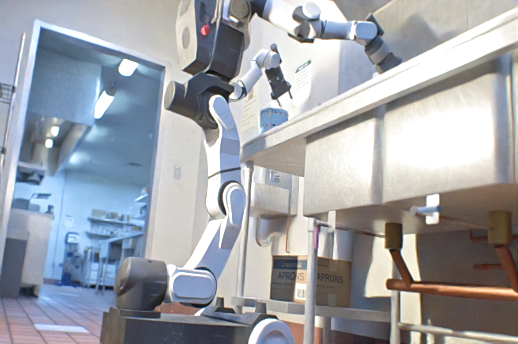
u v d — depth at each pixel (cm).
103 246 947.1
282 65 357.3
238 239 379.8
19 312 367.5
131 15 471.1
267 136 213.6
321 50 312.8
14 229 548.5
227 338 178.5
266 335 182.1
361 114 165.9
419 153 139.9
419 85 137.7
